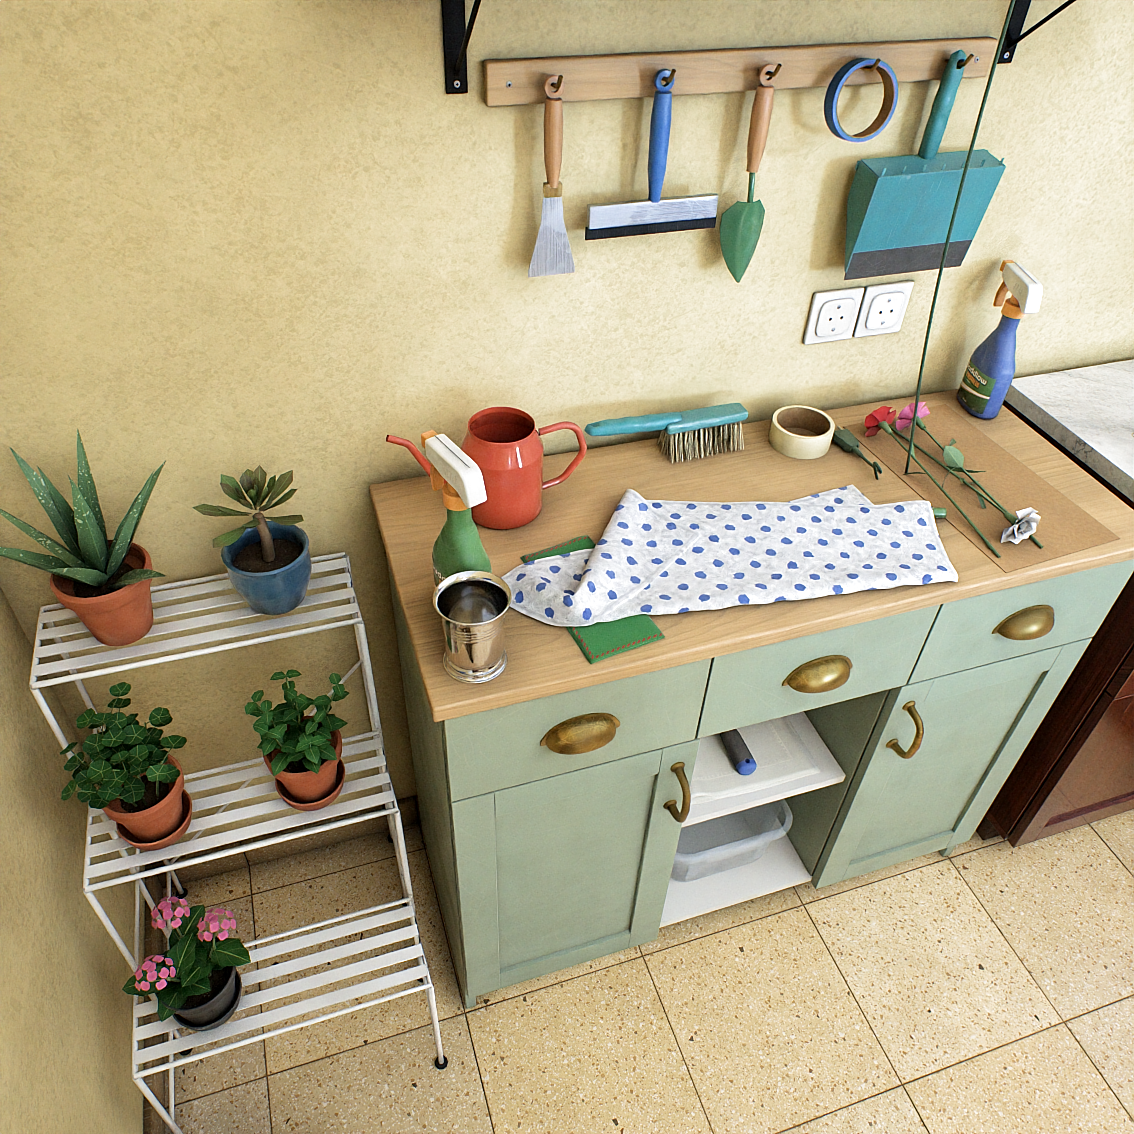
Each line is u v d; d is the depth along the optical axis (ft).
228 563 3.787
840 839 5.166
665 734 3.891
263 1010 5.159
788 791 4.815
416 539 3.907
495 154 3.451
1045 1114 4.901
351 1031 5.092
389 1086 4.892
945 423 4.729
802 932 5.611
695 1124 4.807
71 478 3.756
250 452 3.939
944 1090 4.972
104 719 3.729
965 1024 5.236
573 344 4.103
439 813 4.350
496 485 3.798
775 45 3.519
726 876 5.521
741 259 3.906
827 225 4.121
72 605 3.578
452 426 4.182
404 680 4.956
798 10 3.461
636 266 3.948
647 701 3.691
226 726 4.978
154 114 3.016
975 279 4.605
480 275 3.747
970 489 4.308
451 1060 4.999
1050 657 4.548
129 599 3.644
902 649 4.054
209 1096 4.826
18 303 3.259
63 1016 3.725
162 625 3.931
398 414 4.050
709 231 3.951
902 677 4.213
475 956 4.671
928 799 5.258
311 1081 4.897
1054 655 4.548
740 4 3.380
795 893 5.802
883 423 4.519
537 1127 4.772
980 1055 5.114
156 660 3.787
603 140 3.547
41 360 3.412
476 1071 4.962
